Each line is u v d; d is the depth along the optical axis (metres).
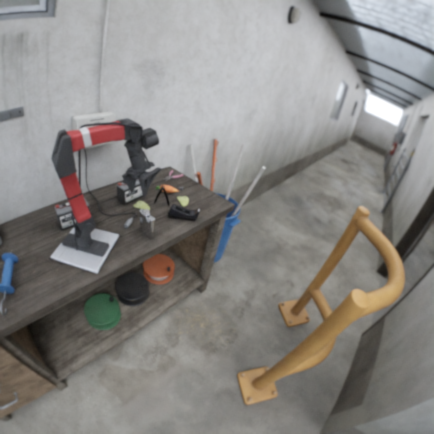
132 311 1.355
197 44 1.177
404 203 2.474
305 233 2.683
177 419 0.966
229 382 1.207
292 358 0.844
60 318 1.175
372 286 2.065
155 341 1.370
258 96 1.954
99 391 1.003
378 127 8.943
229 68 1.489
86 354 1.044
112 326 1.230
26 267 0.698
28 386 0.666
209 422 0.975
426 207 1.679
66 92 0.814
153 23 0.908
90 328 1.185
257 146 2.438
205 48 1.236
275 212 2.958
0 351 0.500
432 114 2.383
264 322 1.622
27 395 0.678
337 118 5.134
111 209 1.085
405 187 2.775
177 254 1.839
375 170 6.236
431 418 0.392
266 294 1.854
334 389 1.169
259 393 1.132
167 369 1.223
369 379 0.945
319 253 2.409
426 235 3.322
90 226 0.776
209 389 1.154
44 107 0.773
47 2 0.543
